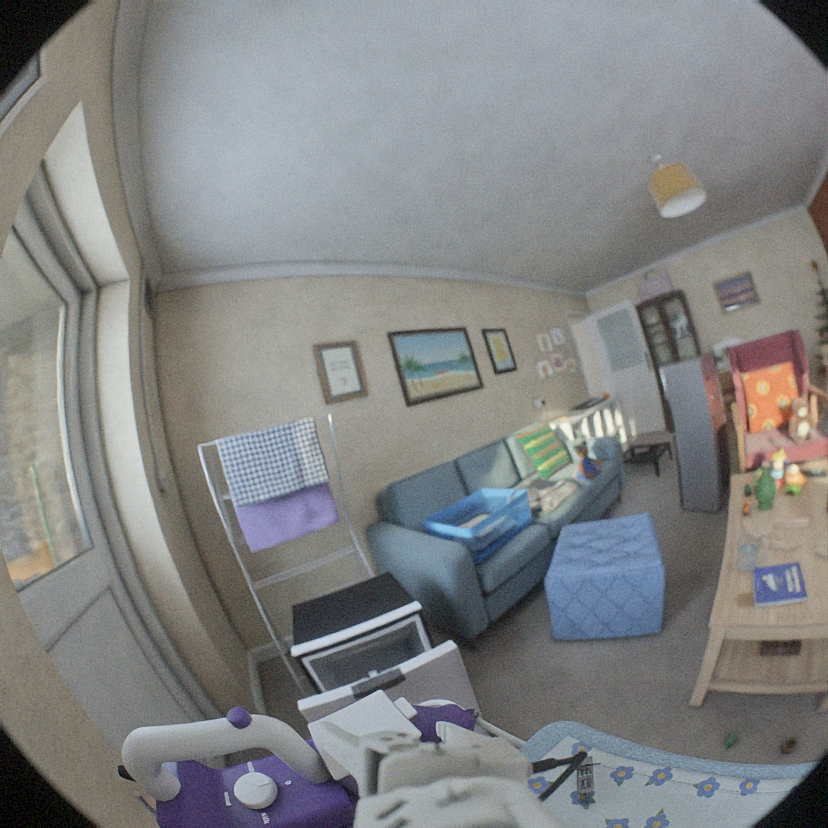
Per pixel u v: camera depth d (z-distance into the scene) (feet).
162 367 4.340
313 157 3.316
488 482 6.912
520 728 2.199
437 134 3.458
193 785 0.201
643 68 1.778
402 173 4.222
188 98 1.495
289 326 5.898
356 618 2.848
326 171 3.694
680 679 1.819
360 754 0.276
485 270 9.259
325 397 6.055
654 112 2.660
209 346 4.917
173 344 4.501
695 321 9.990
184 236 3.668
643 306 11.018
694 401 4.812
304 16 1.115
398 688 1.876
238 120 2.171
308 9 1.040
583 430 9.539
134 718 0.941
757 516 2.184
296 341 5.943
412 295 7.836
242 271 5.343
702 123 2.507
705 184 4.570
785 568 1.240
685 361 4.834
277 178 3.460
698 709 1.281
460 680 2.090
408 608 2.833
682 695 1.593
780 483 2.268
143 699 1.275
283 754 0.341
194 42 0.850
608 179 4.916
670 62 1.449
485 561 4.325
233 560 4.524
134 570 2.334
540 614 4.301
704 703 1.299
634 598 2.907
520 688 2.858
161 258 3.824
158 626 2.268
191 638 2.557
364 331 6.871
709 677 1.324
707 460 4.677
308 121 2.639
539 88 2.591
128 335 2.809
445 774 0.220
